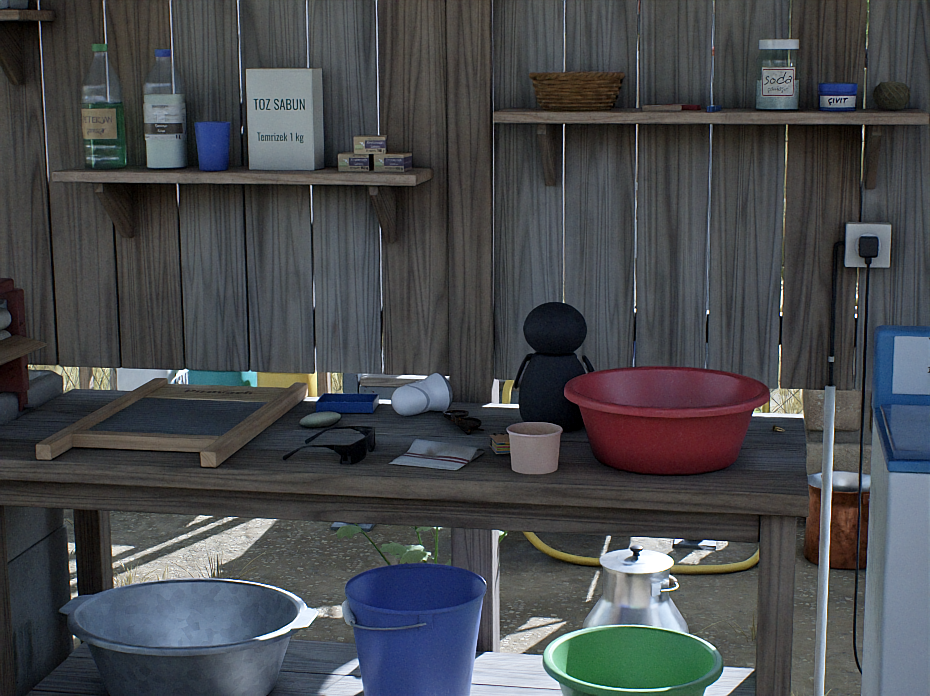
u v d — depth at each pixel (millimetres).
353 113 3274
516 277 3278
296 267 3360
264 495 2857
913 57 3055
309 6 3249
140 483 2855
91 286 3452
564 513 2762
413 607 3194
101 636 3261
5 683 3035
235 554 4957
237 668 3065
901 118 2917
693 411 2676
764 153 3141
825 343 3189
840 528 4758
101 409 3146
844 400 5083
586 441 2998
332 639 4252
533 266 3267
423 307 3326
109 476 2864
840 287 3163
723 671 3288
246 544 5054
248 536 5135
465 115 3218
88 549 3464
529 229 3255
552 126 3144
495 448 2909
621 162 3194
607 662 3191
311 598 4564
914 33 3047
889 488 2704
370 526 5191
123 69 3348
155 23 3316
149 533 5172
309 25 3257
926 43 3046
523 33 3183
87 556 3468
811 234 3154
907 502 2701
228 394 3317
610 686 3187
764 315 3201
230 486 2825
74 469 2874
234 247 3376
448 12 3185
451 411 3164
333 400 3314
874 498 3015
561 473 2780
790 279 3178
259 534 5155
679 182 3182
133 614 3333
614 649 3196
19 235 3459
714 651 3072
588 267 3246
